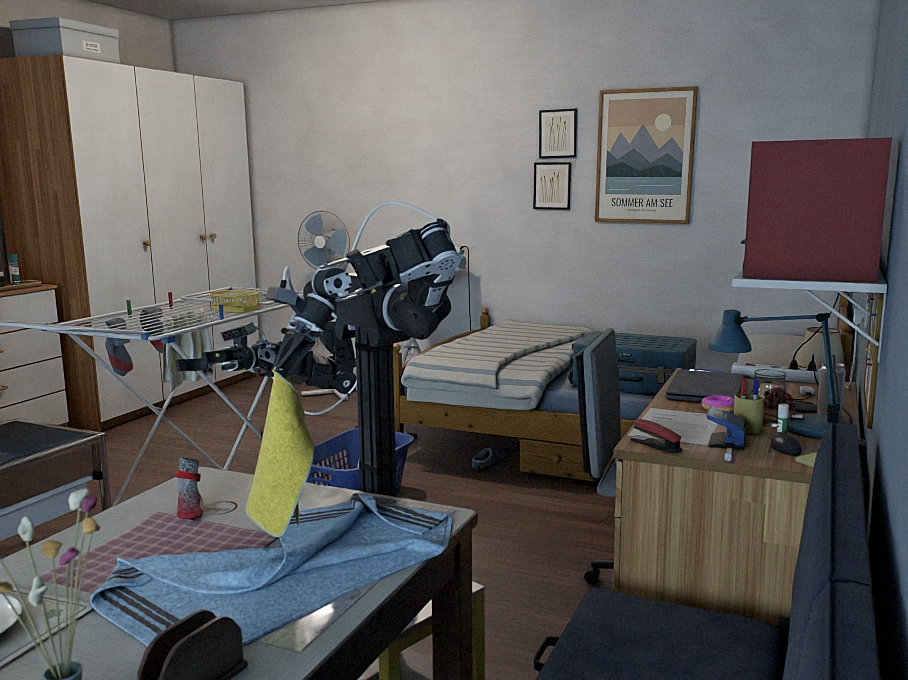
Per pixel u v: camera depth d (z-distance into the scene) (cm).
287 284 597.3
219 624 122.0
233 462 436.3
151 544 169.1
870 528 188.0
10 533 292.7
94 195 467.8
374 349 189.7
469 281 540.8
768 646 187.7
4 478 285.0
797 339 428.5
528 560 324.1
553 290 519.5
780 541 210.4
